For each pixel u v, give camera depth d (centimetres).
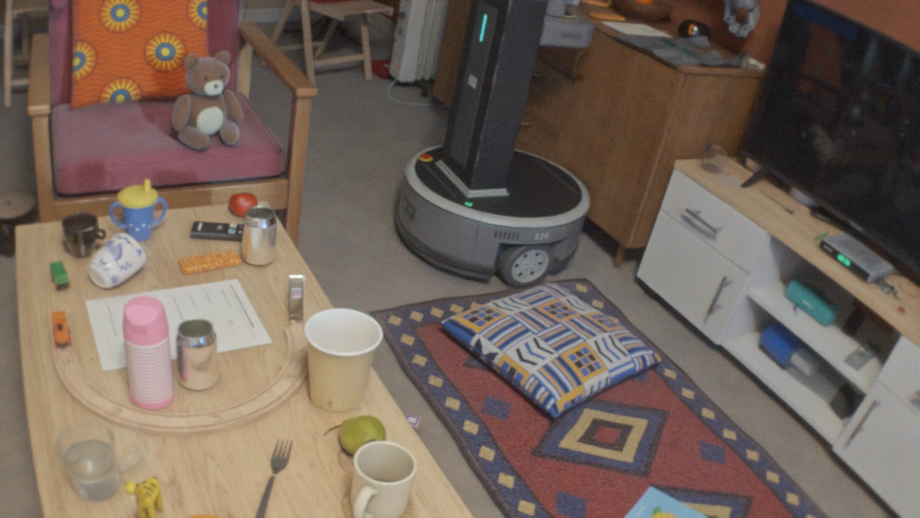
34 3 307.6
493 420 184.9
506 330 199.7
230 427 111.7
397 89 387.0
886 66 172.4
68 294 133.0
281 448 109.7
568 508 162.8
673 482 173.7
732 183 216.2
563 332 200.6
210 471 104.0
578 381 188.8
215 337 115.3
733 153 243.4
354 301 220.9
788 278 216.9
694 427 192.6
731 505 168.4
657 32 246.0
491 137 224.3
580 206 239.5
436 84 341.1
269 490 101.7
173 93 215.7
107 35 201.7
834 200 195.6
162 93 214.0
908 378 159.2
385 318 214.5
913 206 172.0
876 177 181.7
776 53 205.5
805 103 199.5
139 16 205.0
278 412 117.2
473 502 161.6
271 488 102.0
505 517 159.0
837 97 189.2
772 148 213.0
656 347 221.7
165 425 108.5
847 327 195.9
